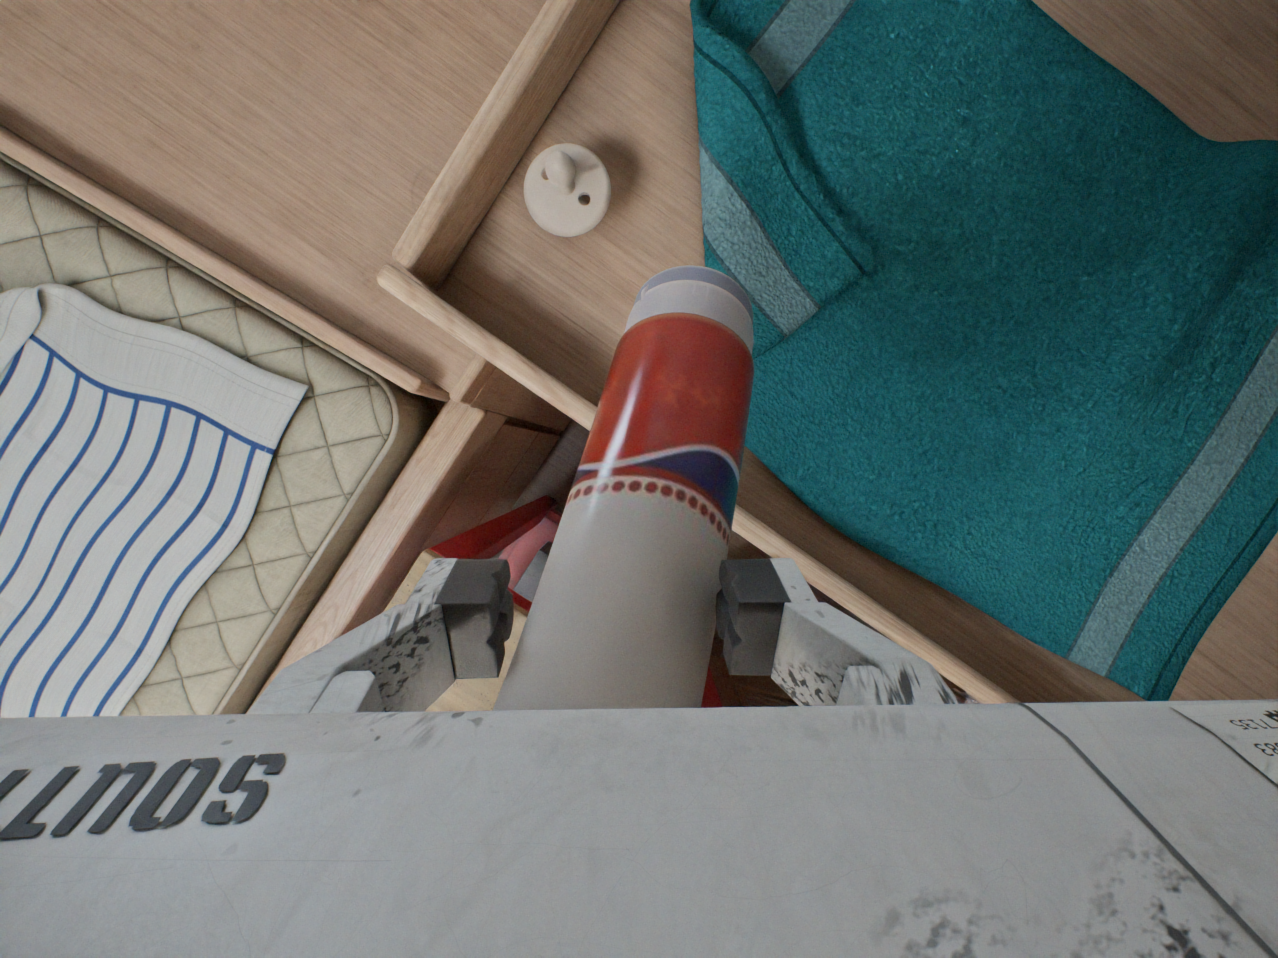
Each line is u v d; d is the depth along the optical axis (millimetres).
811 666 89
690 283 137
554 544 108
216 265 452
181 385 480
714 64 252
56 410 482
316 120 472
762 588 96
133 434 484
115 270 477
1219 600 302
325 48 466
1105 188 279
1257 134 282
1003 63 273
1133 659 305
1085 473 294
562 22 241
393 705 84
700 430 117
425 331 491
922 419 292
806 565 265
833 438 293
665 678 99
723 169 261
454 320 252
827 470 294
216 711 530
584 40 265
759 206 268
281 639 561
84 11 463
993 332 287
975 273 284
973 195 280
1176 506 297
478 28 464
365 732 55
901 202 280
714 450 118
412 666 86
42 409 482
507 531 753
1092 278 284
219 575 505
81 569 492
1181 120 281
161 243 451
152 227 449
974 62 273
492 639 96
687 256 288
